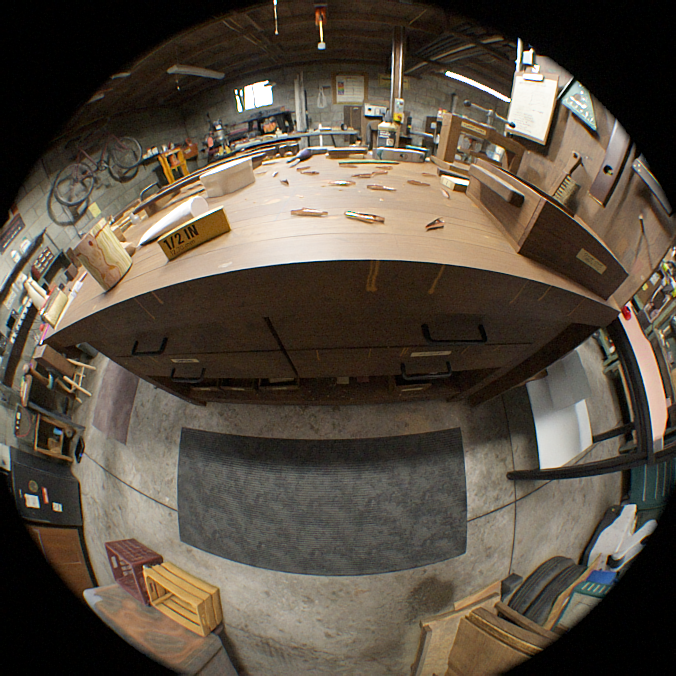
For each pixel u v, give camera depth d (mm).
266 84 1193
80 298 194
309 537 664
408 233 175
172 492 708
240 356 418
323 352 411
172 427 893
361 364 468
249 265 155
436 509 703
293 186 261
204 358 423
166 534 563
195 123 1577
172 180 1686
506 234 187
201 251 177
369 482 792
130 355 397
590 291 160
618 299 153
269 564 576
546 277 157
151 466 761
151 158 1280
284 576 547
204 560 531
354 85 1465
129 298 155
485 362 490
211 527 645
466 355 443
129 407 925
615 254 128
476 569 483
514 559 445
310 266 158
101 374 1046
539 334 353
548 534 452
